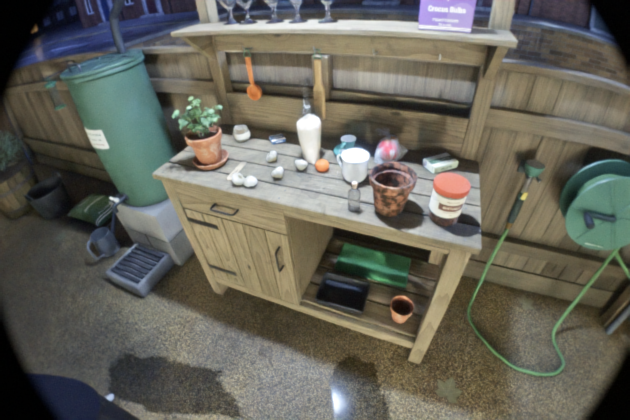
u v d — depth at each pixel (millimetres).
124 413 982
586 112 978
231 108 1427
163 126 1561
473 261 1631
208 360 1417
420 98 1174
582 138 1006
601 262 1276
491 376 1285
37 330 1515
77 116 2227
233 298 1690
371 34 837
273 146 1285
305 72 1322
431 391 1263
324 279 1487
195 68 1521
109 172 1531
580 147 1063
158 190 1642
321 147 1260
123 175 1513
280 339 1493
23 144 2940
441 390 1259
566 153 1099
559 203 1121
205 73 1521
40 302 1672
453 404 1211
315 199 989
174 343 1487
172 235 1757
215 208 1183
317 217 992
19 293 1718
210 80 1510
